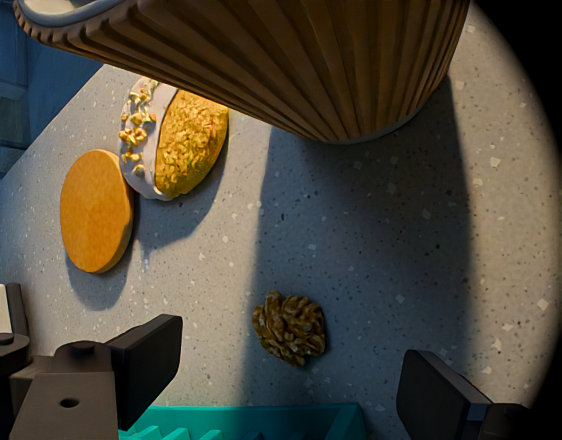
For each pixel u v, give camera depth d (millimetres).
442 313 103
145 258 190
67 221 225
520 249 89
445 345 102
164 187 166
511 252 91
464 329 99
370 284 118
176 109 158
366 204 119
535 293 86
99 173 202
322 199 129
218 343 158
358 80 57
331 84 58
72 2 61
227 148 155
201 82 53
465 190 99
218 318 159
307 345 124
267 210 143
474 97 96
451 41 61
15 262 302
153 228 186
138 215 193
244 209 150
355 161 121
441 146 103
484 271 96
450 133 101
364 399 118
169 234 178
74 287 236
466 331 99
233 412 149
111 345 73
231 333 154
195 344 167
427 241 107
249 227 148
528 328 87
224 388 156
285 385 138
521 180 89
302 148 133
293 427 131
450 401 61
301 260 134
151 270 187
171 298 177
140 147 172
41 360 69
